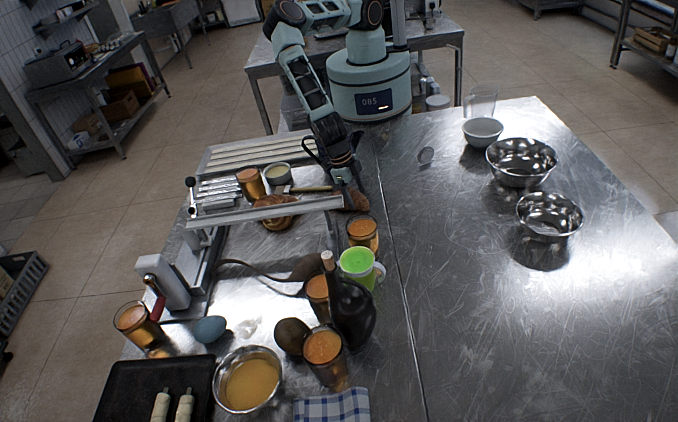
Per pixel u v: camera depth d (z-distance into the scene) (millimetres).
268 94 4149
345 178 1028
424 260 936
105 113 3746
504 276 861
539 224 959
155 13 4898
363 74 1375
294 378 756
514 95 3260
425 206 1086
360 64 1428
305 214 1145
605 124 2719
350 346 776
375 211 1104
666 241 846
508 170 1145
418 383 709
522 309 789
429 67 4014
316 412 690
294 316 871
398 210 1092
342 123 966
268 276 931
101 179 3321
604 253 857
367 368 749
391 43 1563
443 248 956
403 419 663
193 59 5819
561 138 1234
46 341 1980
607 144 2531
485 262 901
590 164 1110
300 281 914
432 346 762
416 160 1268
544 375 676
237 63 5224
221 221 988
